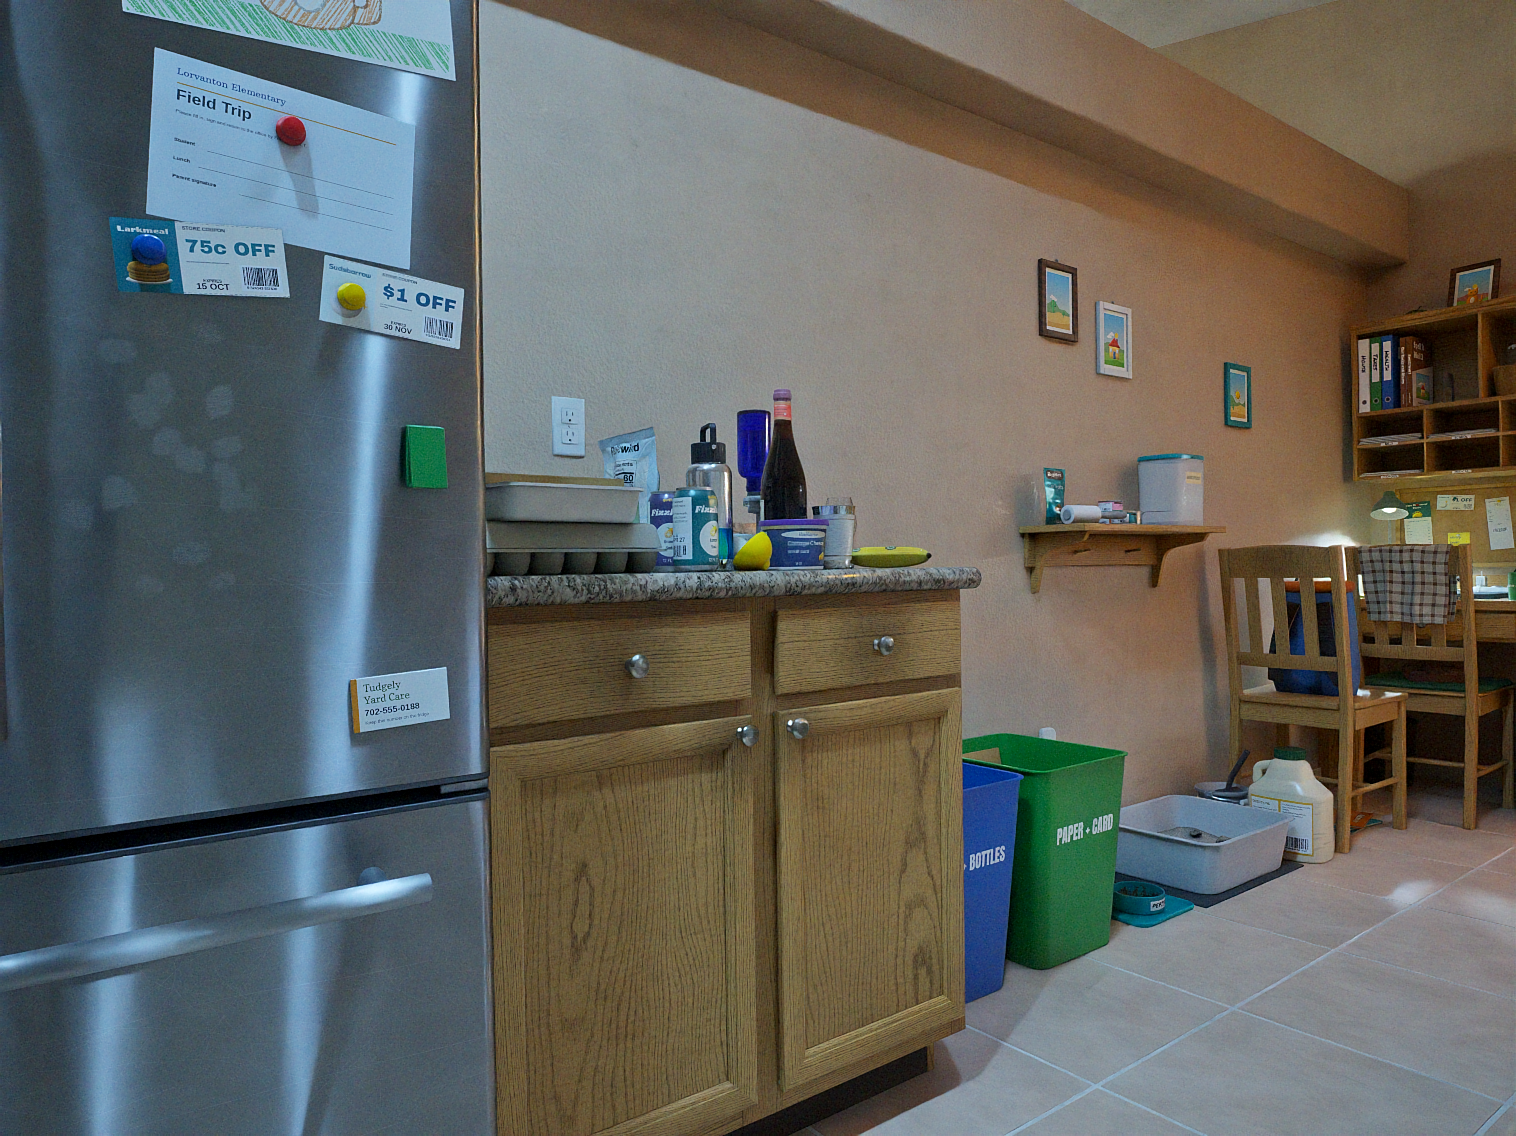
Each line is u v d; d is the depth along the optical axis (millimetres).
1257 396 3634
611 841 1309
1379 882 2788
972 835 2042
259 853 864
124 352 805
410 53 946
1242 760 3174
